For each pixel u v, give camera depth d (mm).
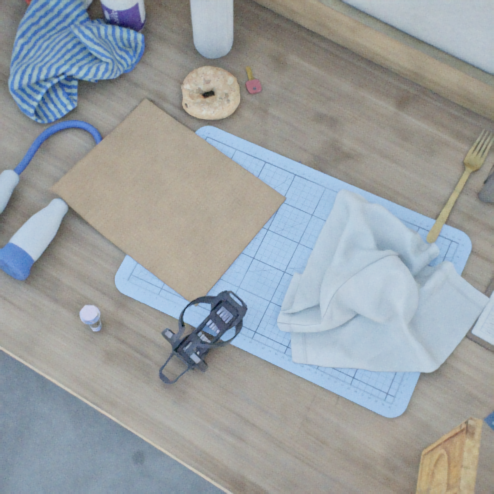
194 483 1976
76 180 1272
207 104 1315
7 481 1980
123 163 1300
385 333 1208
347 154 1314
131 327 1218
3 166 1308
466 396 1182
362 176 1301
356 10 1311
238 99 1329
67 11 1372
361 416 1172
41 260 1254
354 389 1182
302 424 1169
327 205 1281
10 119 1337
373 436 1163
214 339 1192
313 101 1348
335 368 1192
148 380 1190
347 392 1181
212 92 1354
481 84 1273
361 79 1361
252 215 1271
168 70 1368
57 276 1245
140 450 2003
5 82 1360
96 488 1973
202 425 1168
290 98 1350
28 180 1300
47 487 1975
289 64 1372
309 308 1209
